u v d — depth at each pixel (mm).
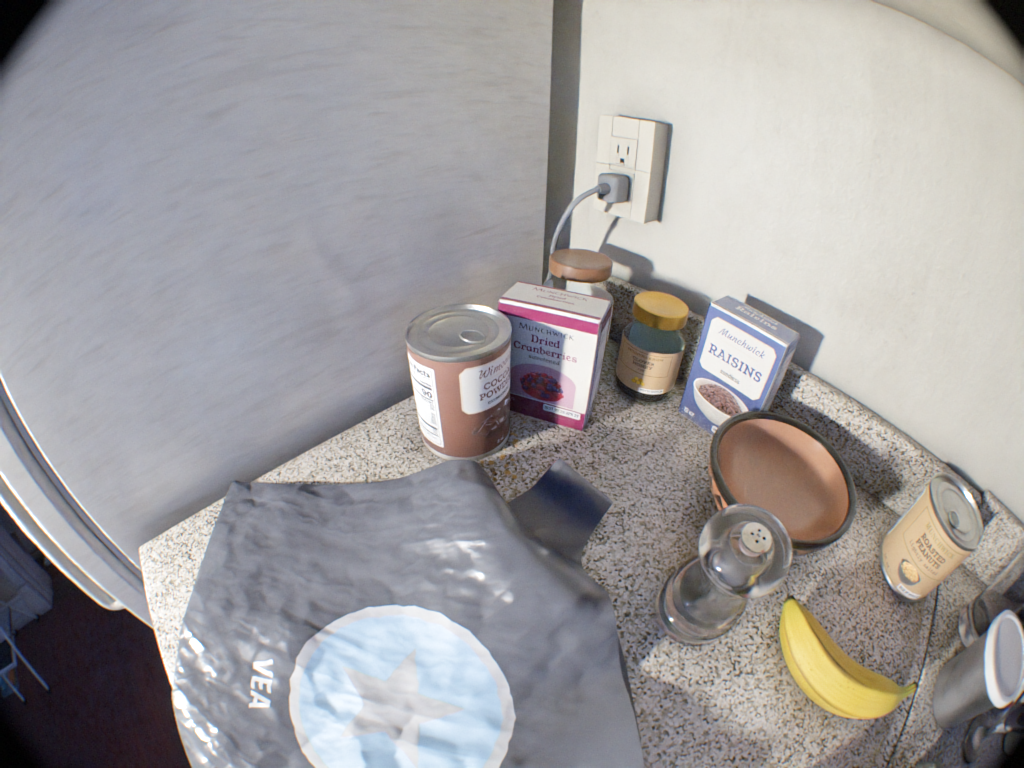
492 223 422
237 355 290
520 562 241
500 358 315
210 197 212
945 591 196
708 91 293
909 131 160
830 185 254
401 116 286
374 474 346
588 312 331
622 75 348
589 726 182
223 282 253
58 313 143
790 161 273
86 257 150
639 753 158
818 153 247
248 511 295
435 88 290
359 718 181
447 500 281
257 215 249
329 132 253
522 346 363
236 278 260
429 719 187
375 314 378
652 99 342
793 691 181
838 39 160
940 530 179
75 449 185
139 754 399
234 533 273
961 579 197
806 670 175
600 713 188
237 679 181
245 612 221
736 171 321
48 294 130
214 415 294
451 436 343
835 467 279
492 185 394
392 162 307
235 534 272
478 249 427
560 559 251
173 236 203
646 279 467
